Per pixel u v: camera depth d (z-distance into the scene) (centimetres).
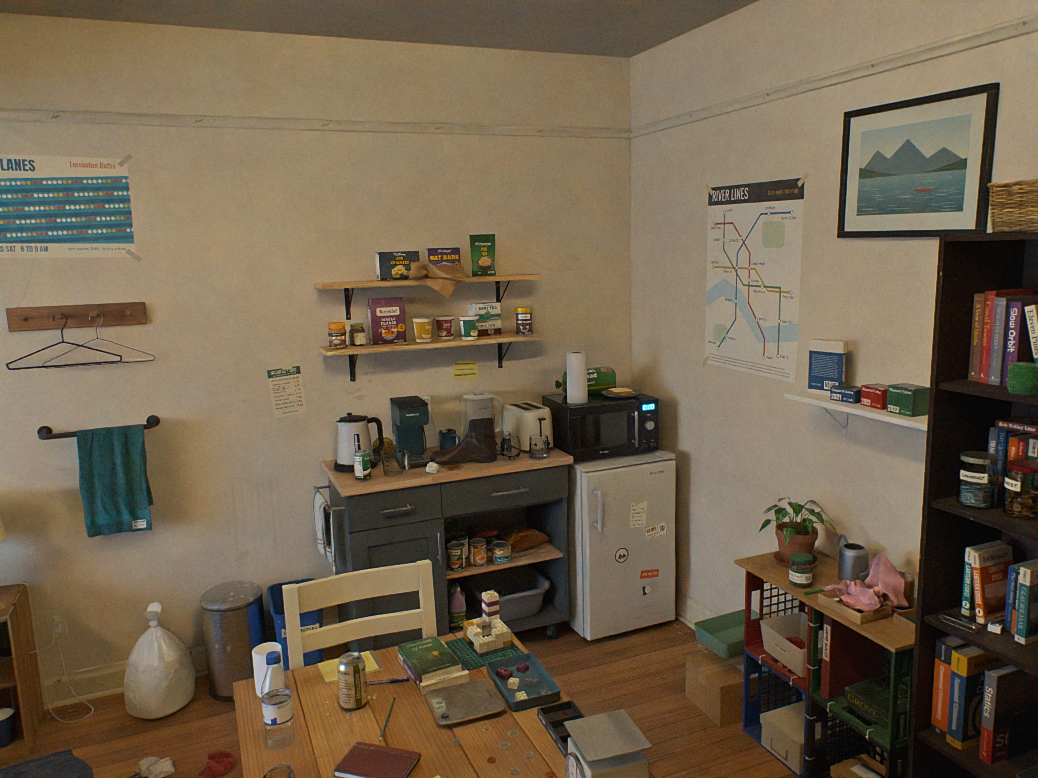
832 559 288.7
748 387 331.2
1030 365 188.1
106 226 315.3
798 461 307.7
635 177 396.6
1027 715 213.6
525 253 385.4
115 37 307.2
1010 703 211.3
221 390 341.3
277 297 344.4
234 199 331.9
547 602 383.0
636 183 396.2
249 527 354.7
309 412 357.1
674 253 371.5
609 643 369.5
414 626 225.7
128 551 336.9
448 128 360.1
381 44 345.1
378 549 326.6
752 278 321.7
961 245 204.1
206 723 316.8
